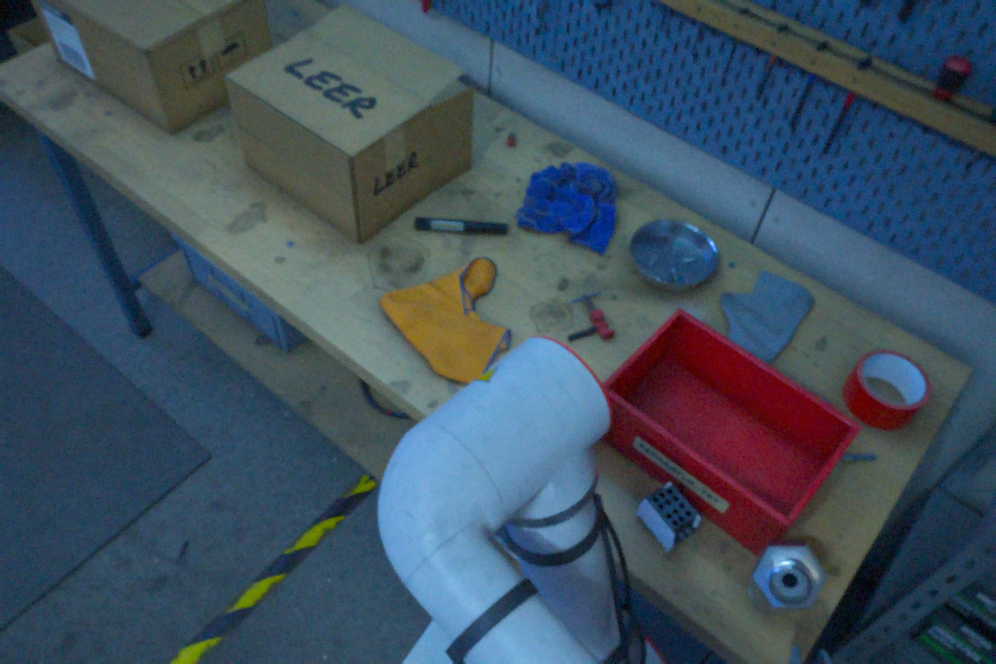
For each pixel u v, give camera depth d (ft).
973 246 4.001
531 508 2.489
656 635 4.229
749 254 4.831
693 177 4.958
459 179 5.110
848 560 3.716
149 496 6.775
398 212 4.847
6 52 9.425
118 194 8.877
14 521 6.599
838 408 4.207
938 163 3.922
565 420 2.391
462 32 5.502
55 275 8.167
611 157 5.301
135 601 6.285
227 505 6.784
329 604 6.332
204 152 5.159
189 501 6.791
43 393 7.320
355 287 4.553
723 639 3.480
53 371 7.462
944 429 4.863
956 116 3.520
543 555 2.663
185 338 7.775
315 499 6.848
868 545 3.763
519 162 5.228
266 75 4.588
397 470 2.289
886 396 4.264
